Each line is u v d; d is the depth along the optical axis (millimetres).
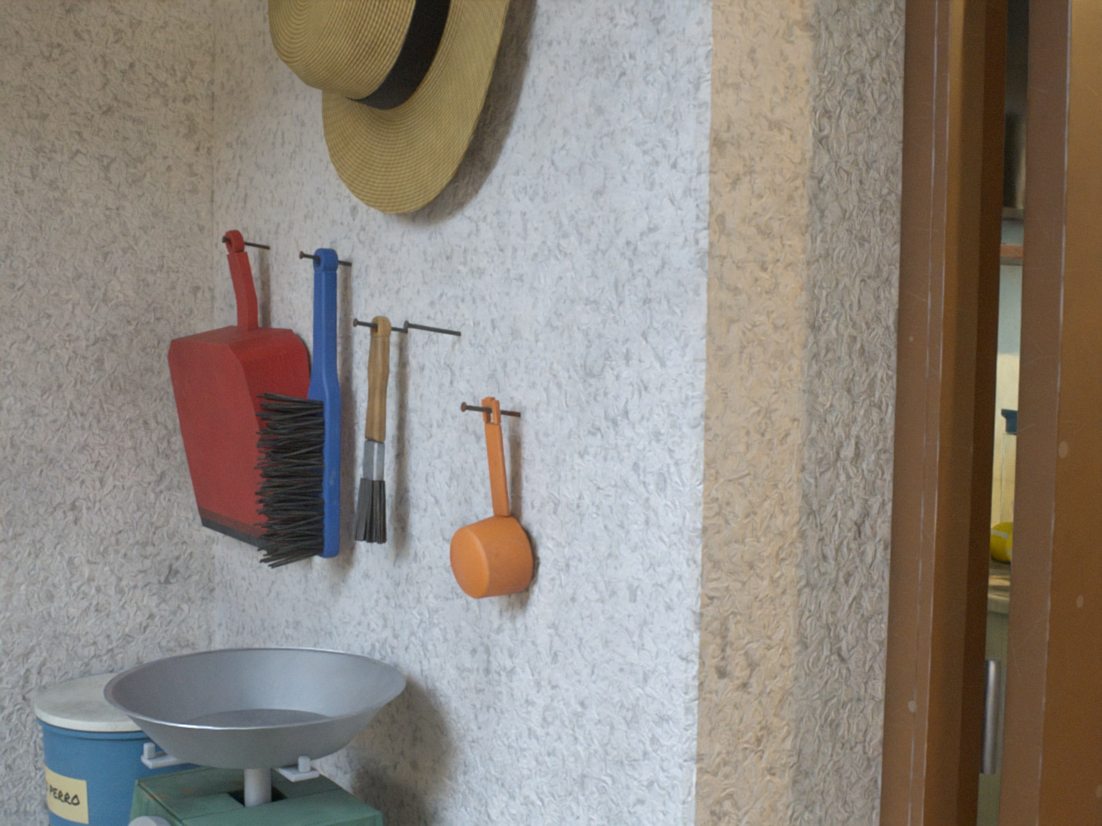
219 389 1422
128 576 1576
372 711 1118
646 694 969
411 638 1245
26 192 1485
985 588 1051
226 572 1604
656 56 940
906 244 1009
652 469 957
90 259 1528
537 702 1082
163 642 1604
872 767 1038
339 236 1339
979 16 987
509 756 1118
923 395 1001
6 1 1459
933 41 982
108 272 1541
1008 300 2424
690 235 917
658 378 949
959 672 1022
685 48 915
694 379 920
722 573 939
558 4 1031
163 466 1591
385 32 1083
